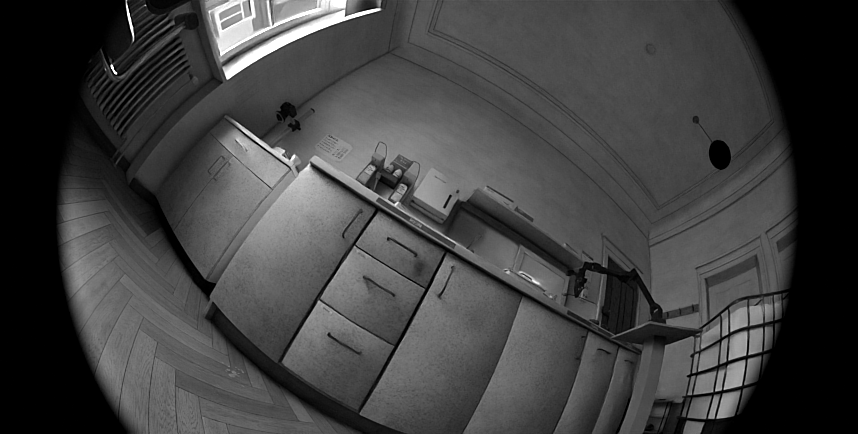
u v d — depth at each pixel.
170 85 0.502
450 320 0.776
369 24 1.815
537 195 2.060
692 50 0.606
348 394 0.565
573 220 2.080
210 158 0.872
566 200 2.177
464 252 0.890
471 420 0.606
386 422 0.545
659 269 2.086
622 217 2.484
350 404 0.548
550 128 2.521
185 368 0.224
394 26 2.192
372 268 0.787
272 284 0.653
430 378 0.661
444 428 0.574
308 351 0.595
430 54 2.490
